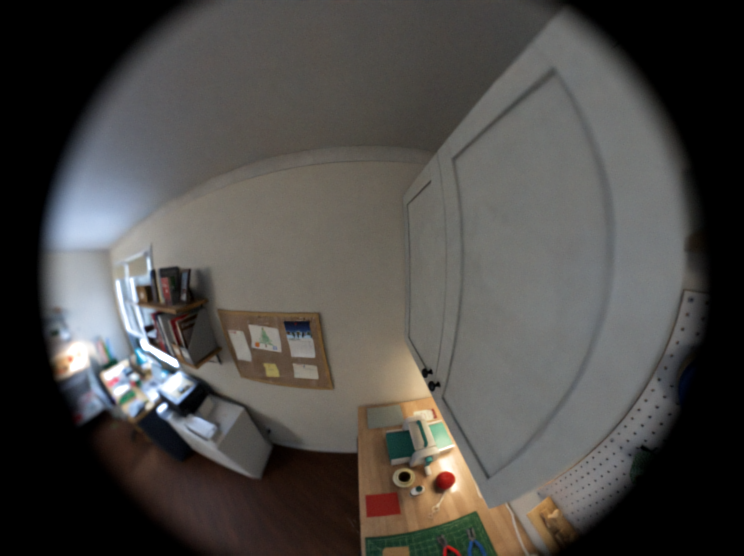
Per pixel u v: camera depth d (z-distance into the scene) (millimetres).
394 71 220
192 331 561
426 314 528
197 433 326
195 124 186
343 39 114
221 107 191
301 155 609
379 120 446
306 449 910
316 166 662
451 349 338
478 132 175
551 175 91
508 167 151
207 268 664
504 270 196
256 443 677
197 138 246
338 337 781
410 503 212
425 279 531
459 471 318
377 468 407
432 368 441
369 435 615
